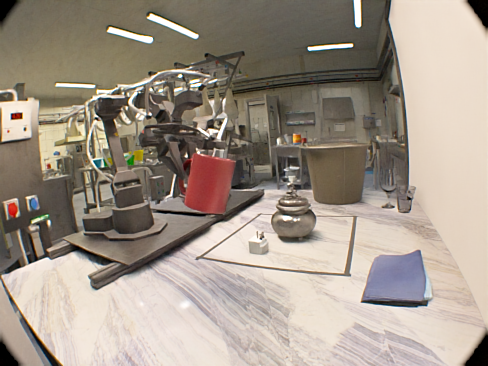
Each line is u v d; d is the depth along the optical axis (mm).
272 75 7227
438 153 584
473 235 327
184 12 3737
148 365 272
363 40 5245
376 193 1116
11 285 416
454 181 456
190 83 3547
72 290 455
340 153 943
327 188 1008
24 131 1039
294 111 7105
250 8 3847
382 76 5418
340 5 3578
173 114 529
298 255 608
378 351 255
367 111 6327
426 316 287
